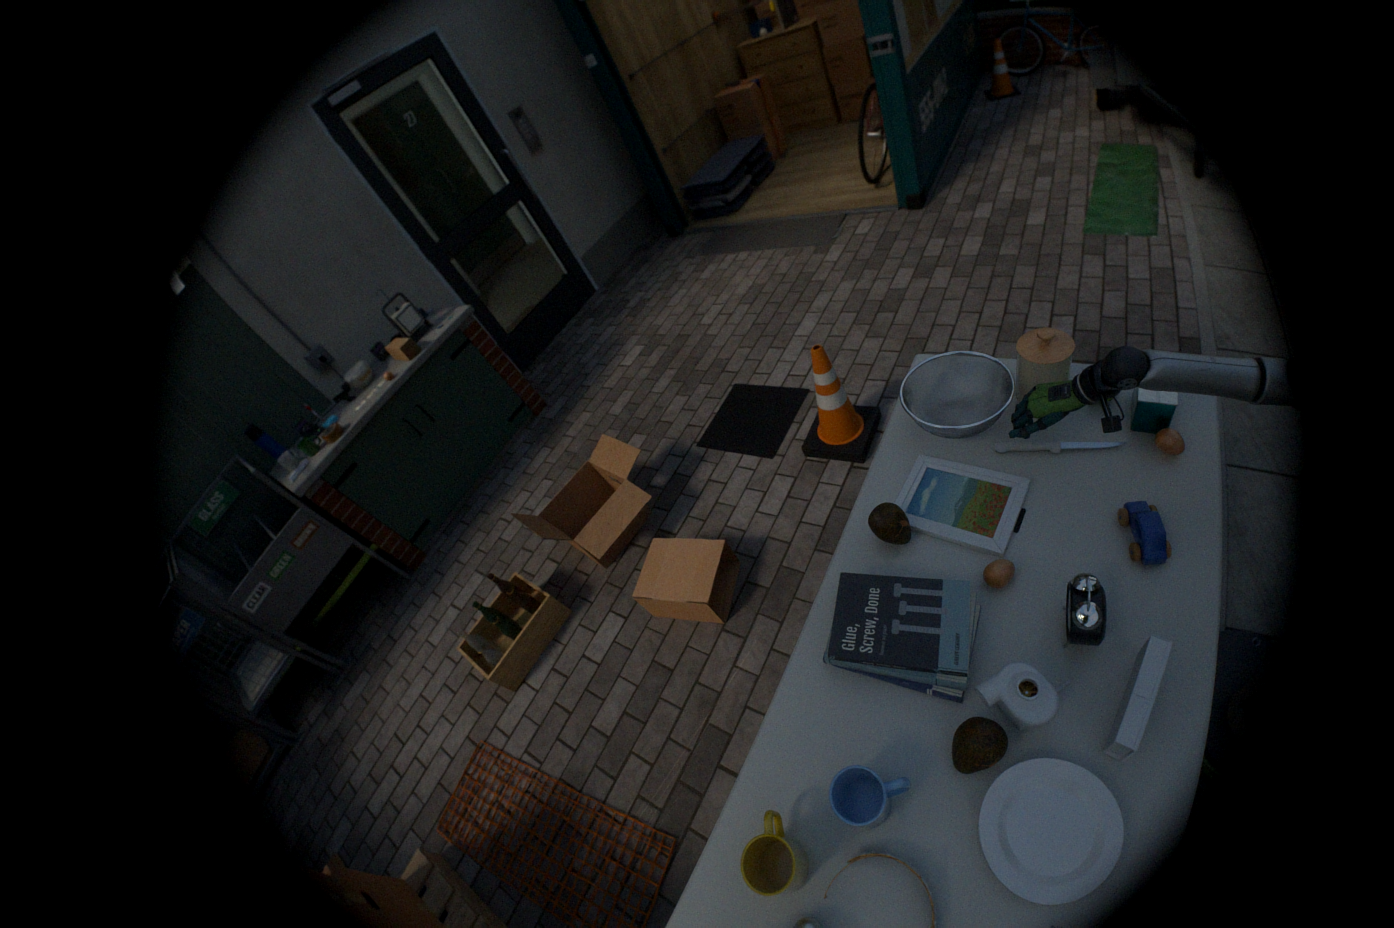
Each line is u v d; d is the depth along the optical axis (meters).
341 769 2.103
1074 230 2.515
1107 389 0.803
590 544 2.067
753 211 4.012
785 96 4.642
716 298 3.399
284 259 2.408
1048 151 3.100
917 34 2.771
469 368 2.878
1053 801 0.654
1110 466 0.940
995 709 0.773
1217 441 0.877
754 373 2.747
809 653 0.947
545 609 2.074
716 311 3.291
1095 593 0.717
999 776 0.693
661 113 3.947
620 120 3.619
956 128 3.689
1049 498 0.952
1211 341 1.804
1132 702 0.636
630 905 1.386
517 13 3.134
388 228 2.827
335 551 2.410
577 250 3.986
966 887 0.641
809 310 2.917
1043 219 2.666
